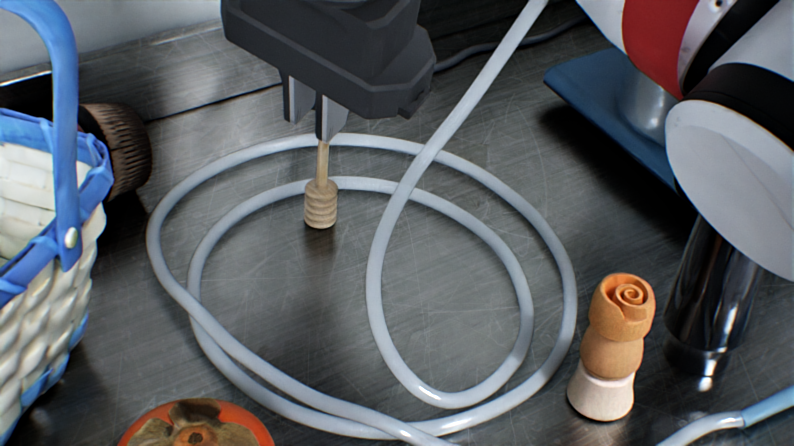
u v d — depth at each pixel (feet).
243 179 2.650
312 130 2.796
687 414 2.240
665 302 2.303
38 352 2.010
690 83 1.477
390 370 2.172
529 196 2.674
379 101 2.113
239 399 2.194
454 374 2.273
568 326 2.345
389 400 2.216
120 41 2.687
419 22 3.049
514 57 3.077
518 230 2.587
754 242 1.368
